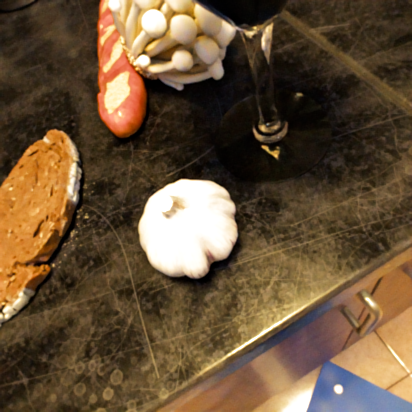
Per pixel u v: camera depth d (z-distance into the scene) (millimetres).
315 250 209
